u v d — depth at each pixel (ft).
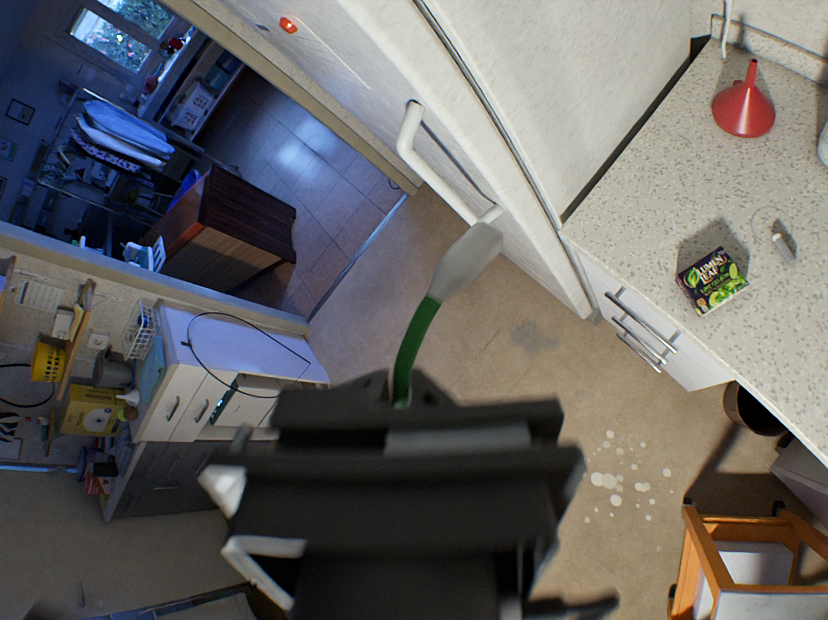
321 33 1.214
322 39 1.289
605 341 4.394
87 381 4.862
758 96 1.432
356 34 0.990
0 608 2.899
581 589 3.724
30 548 3.921
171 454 5.283
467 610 0.233
